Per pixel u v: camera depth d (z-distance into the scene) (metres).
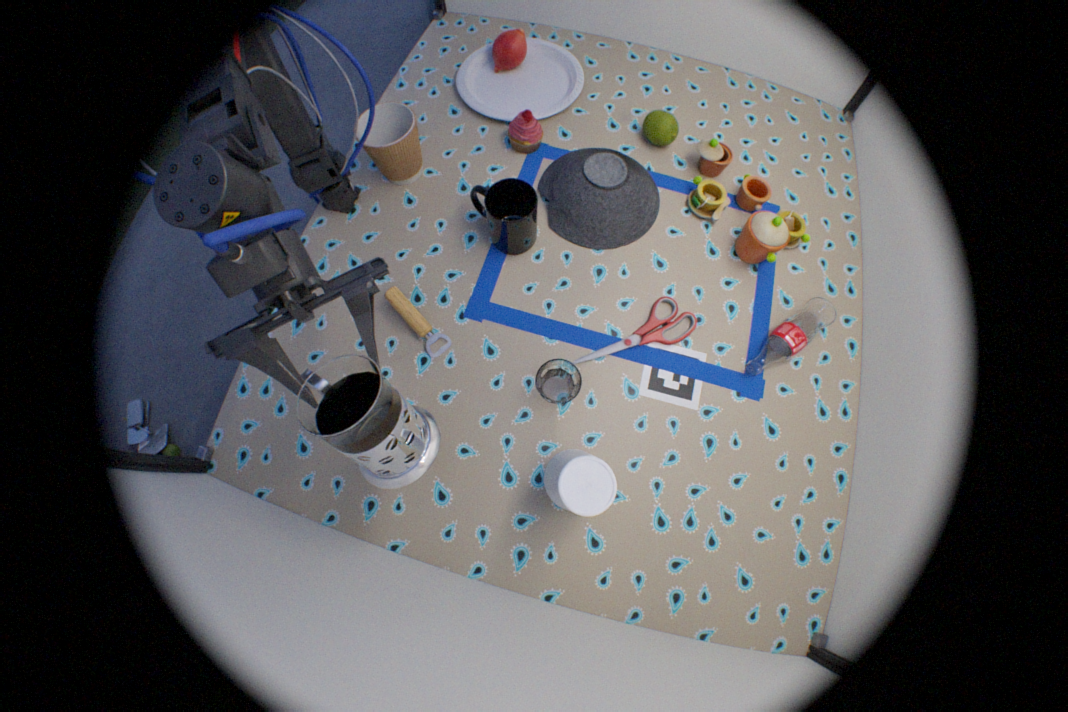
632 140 0.710
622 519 0.535
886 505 0.463
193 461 0.514
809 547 0.522
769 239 0.569
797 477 0.549
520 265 0.638
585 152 0.635
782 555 0.520
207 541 0.336
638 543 0.527
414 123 0.583
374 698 0.215
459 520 0.534
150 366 1.363
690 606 0.503
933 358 0.445
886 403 0.518
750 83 0.763
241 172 0.252
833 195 0.685
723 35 0.707
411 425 0.362
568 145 0.705
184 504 0.395
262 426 0.566
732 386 0.585
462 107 0.731
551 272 0.635
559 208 0.637
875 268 0.607
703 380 0.588
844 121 0.744
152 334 1.399
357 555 0.461
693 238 0.654
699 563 0.519
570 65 0.747
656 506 0.540
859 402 0.577
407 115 0.609
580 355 0.598
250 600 0.272
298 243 0.317
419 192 0.676
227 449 0.556
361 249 0.646
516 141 0.671
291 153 0.513
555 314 0.616
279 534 0.433
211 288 1.451
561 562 0.520
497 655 0.324
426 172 0.688
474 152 0.700
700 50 0.757
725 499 0.542
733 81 0.762
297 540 0.437
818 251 0.651
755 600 0.504
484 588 0.489
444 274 0.634
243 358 0.296
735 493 0.544
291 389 0.325
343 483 0.546
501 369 0.592
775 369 0.593
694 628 0.495
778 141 0.718
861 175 0.687
